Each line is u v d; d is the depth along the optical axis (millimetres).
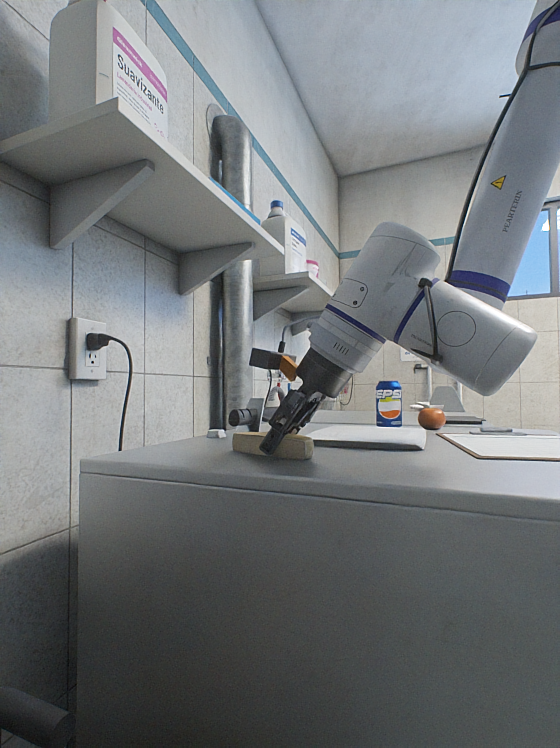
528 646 350
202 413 1153
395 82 1954
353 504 413
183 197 750
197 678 481
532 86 570
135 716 515
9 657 629
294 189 1941
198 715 479
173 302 1036
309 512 431
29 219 673
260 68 1585
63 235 691
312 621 427
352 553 412
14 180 650
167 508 505
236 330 1184
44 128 570
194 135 1141
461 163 2511
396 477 432
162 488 508
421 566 386
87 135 567
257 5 1559
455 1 1548
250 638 455
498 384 457
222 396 1210
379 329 519
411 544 390
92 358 764
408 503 392
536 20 574
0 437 622
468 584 369
